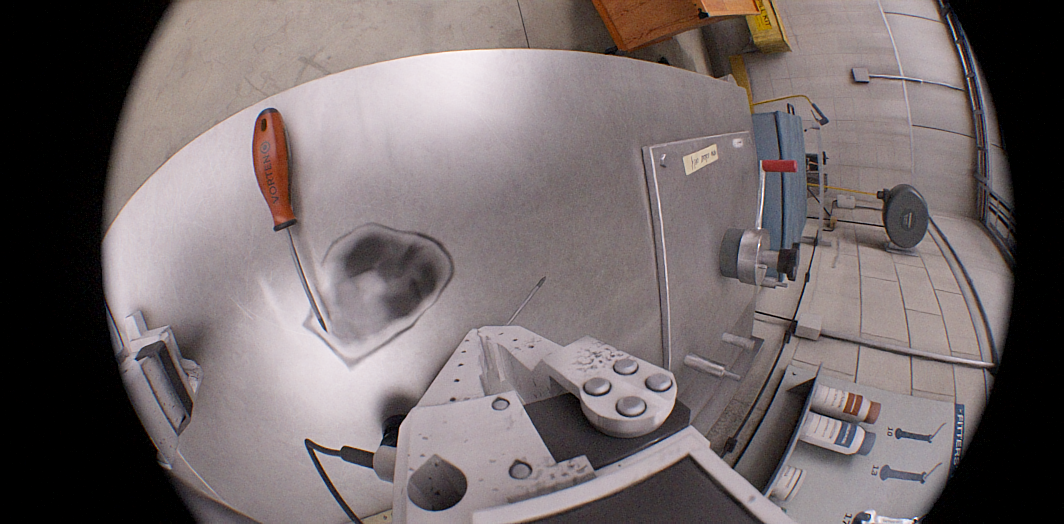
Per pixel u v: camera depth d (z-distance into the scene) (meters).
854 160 1.452
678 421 0.052
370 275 0.163
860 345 0.502
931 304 0.369
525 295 0.238
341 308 0.151
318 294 0.141
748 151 0.506
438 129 0.179
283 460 0.107
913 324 0.391
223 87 0.380
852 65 1.107
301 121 0.120
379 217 0.164
